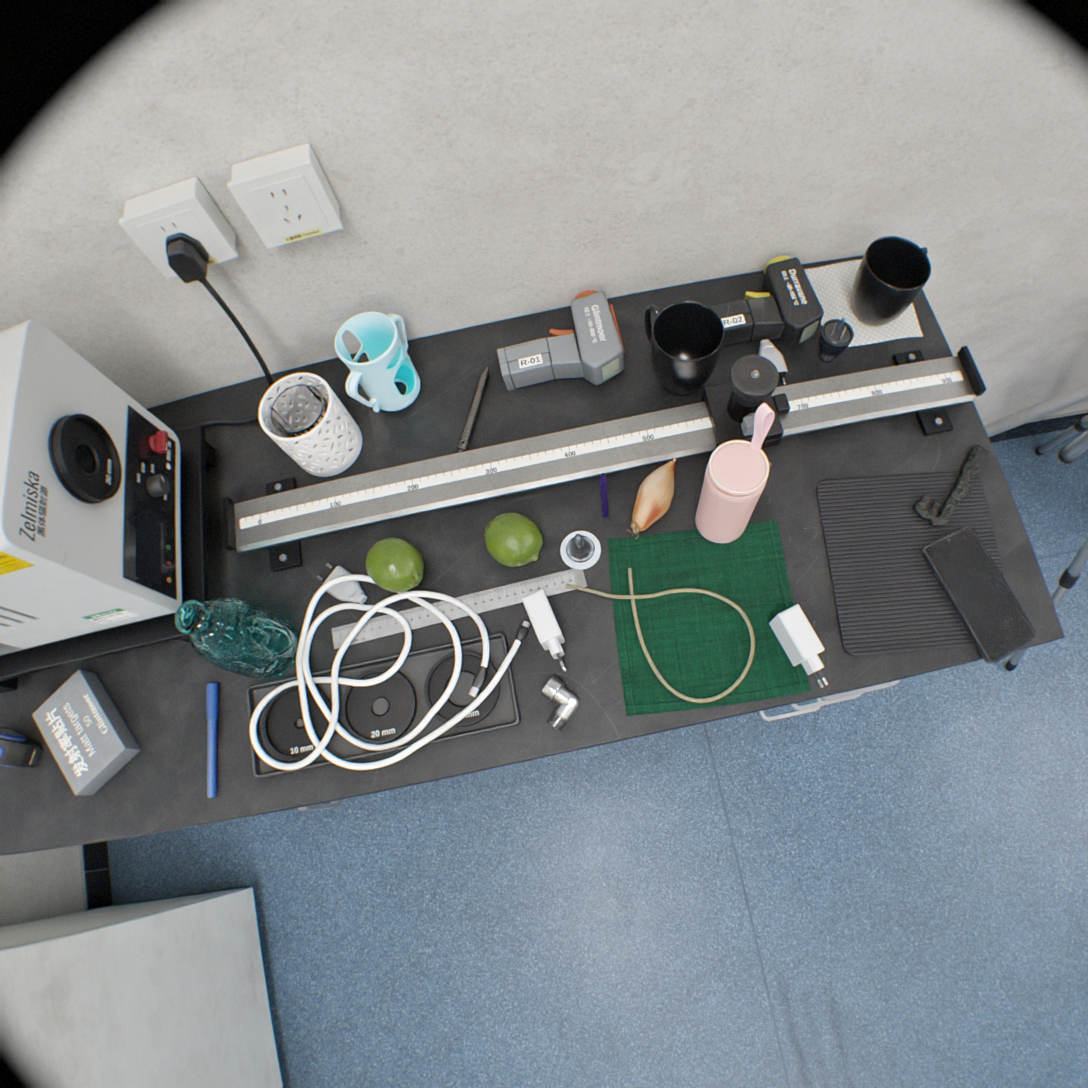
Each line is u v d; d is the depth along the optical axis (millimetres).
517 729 742
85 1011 847
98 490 597
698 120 642
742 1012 1357
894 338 851
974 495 787
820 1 525
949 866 1412
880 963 1367
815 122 664
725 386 791
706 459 818
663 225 780
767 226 811
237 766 744
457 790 1504
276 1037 1375
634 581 780
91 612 650
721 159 697
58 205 547
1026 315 1113
